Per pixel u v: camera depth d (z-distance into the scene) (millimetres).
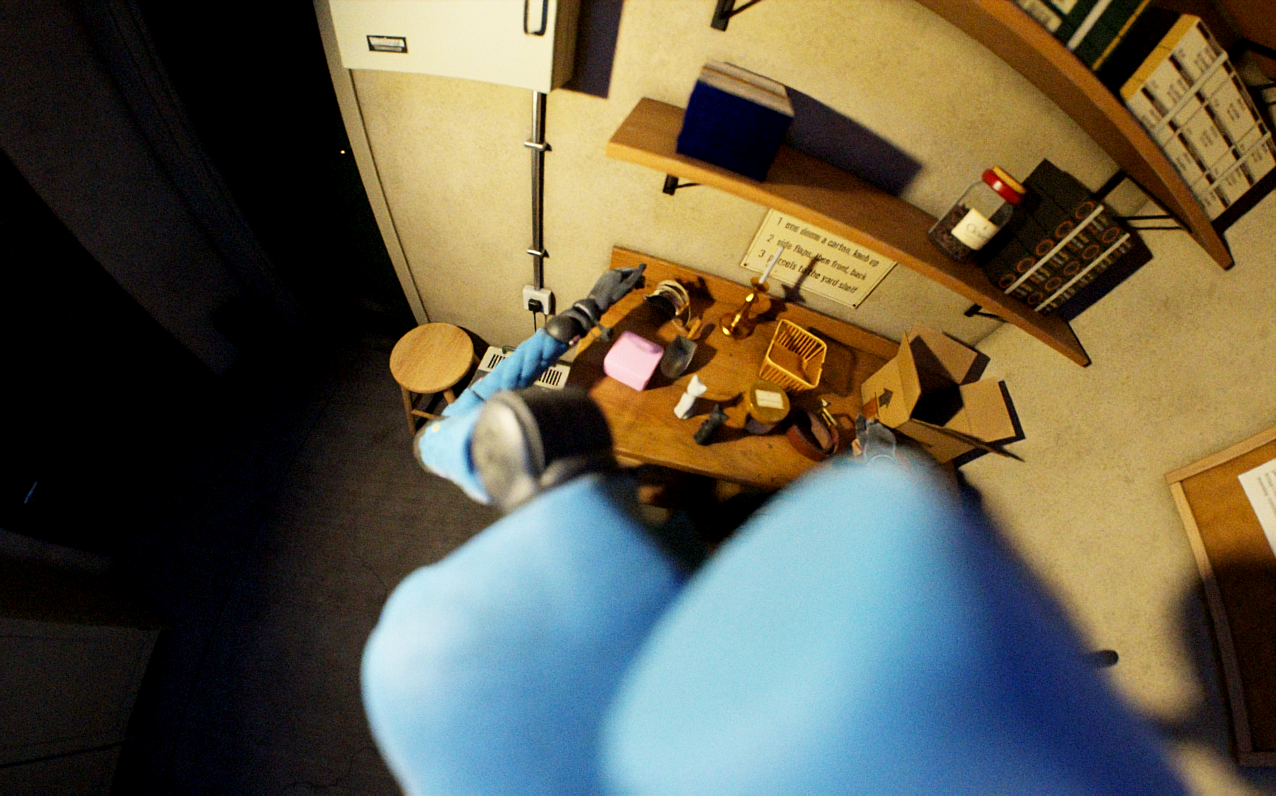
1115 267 558
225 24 468
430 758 130
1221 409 329
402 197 851
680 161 474
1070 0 205
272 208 999
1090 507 542
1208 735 197
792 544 93
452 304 1205
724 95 409
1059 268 511
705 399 814
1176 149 267
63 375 560
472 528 1299
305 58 592
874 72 496
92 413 686
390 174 792
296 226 1070
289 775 679
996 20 249
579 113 648
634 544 216
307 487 1182
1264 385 261
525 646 169
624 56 550
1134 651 367
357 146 712
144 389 889
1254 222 268
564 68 532
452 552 1235
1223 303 334
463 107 647
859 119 570
